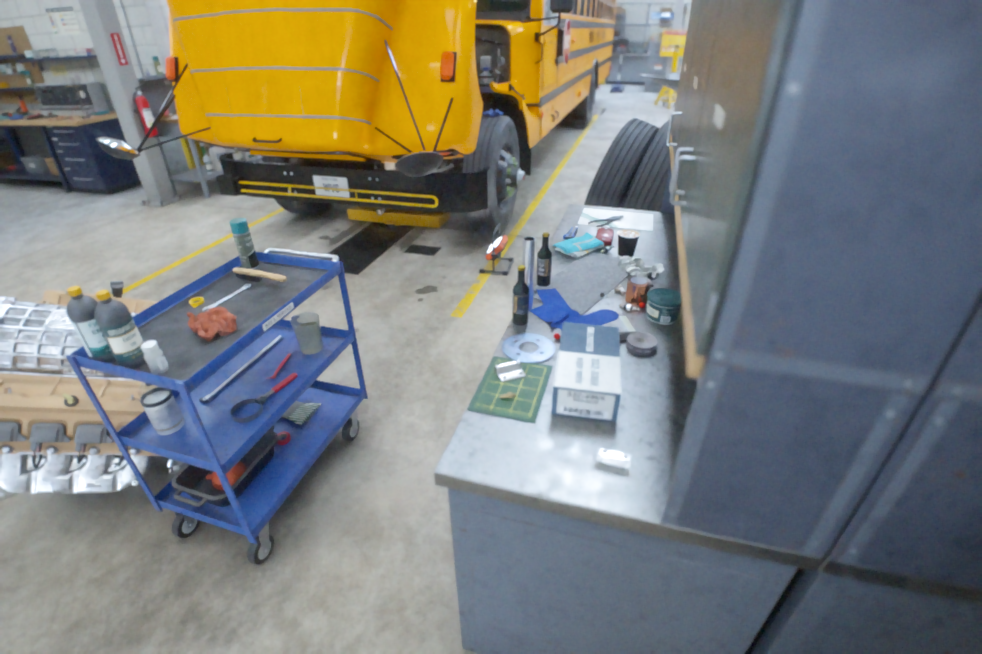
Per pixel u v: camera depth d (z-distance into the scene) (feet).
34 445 5.255
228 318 5.154
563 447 3.659
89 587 5.513
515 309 5.037
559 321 5.119
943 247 1.833
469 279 12.363
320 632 5.150
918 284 1.930
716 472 2.739
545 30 15.210
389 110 10.047
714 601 3.427
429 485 6.859
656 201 12.256
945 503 2.413
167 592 5.494
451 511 3.768
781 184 1.896
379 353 9.623
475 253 13.752
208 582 5.612
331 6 8.580
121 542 6.037
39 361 5.587
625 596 3.692
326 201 12.526
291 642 5.056
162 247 14.418
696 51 4.780
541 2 14.240
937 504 2.430
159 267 13.192
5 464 5.482
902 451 2.335
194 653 4.936
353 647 5.023
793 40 1.643
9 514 6.348
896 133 1.694
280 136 9.783
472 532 3.818
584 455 3.588
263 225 15.888
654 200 12.252
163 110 11.247
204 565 5.796
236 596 5.475
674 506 2.961
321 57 8.969
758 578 3.175
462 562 4.110
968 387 2.073
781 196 1.918
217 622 5.218
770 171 1.878
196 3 9.238
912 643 3.092
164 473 7.021
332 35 8.777
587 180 20.076
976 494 2.335
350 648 5.014
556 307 5.342
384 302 11.380
